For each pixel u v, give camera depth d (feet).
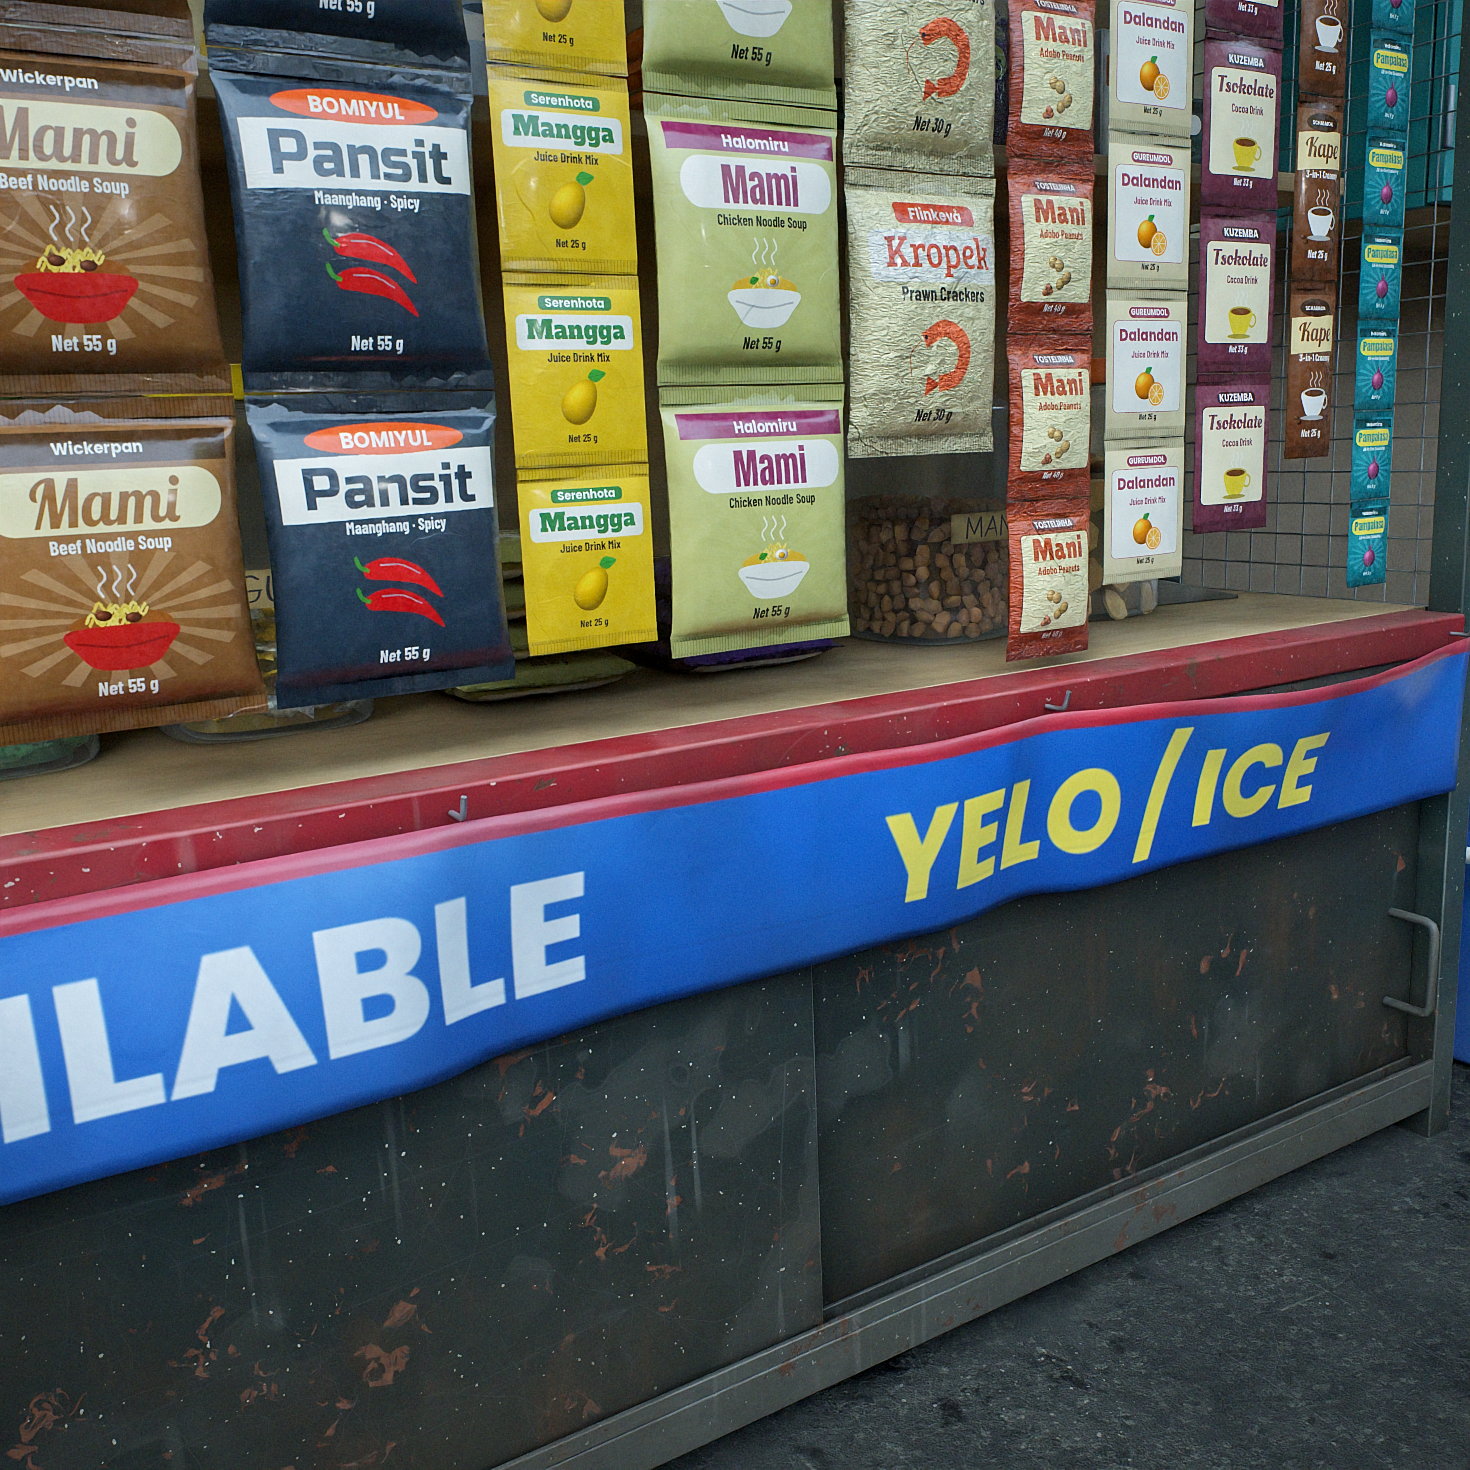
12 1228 2.049
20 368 1.987
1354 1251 3.501
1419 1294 3.320
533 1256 2.525
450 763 2.437
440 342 2.266
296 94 2.098
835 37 3.705
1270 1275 3.417
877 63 2.606
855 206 2.668
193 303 2.059
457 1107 2.400
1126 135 3.025
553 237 2.369
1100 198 3.784
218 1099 2.077
